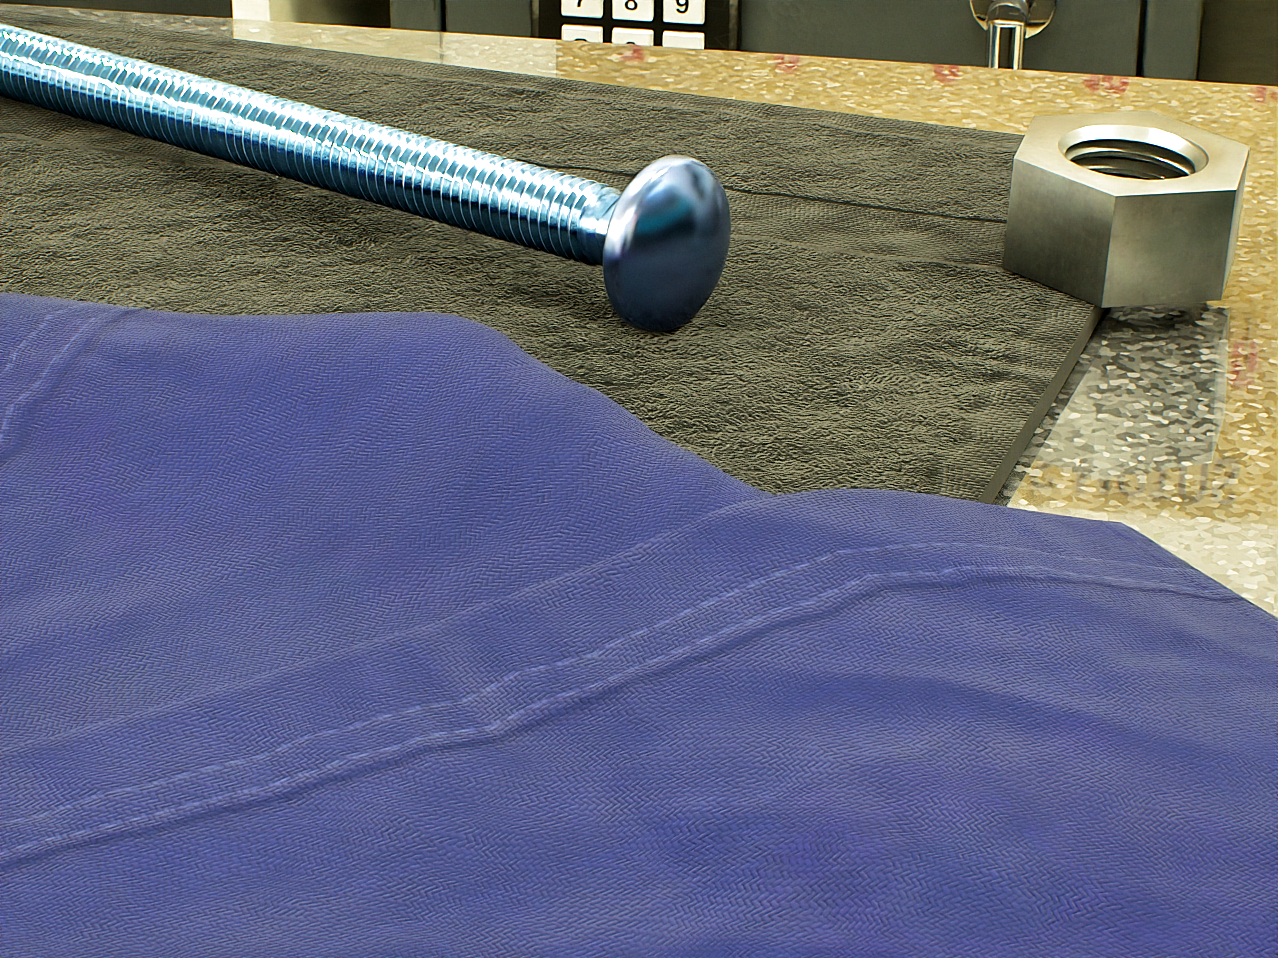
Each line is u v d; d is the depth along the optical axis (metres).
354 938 0.297
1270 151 0.516
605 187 0.440
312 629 0.357
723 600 0.347
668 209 0.426
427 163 0.455
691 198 0.429
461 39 0.564
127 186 0.486
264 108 0.475
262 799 0.319
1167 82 0.546
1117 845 0.307
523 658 0.342
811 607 0.344
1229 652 0.350
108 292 0.449
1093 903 0.299
